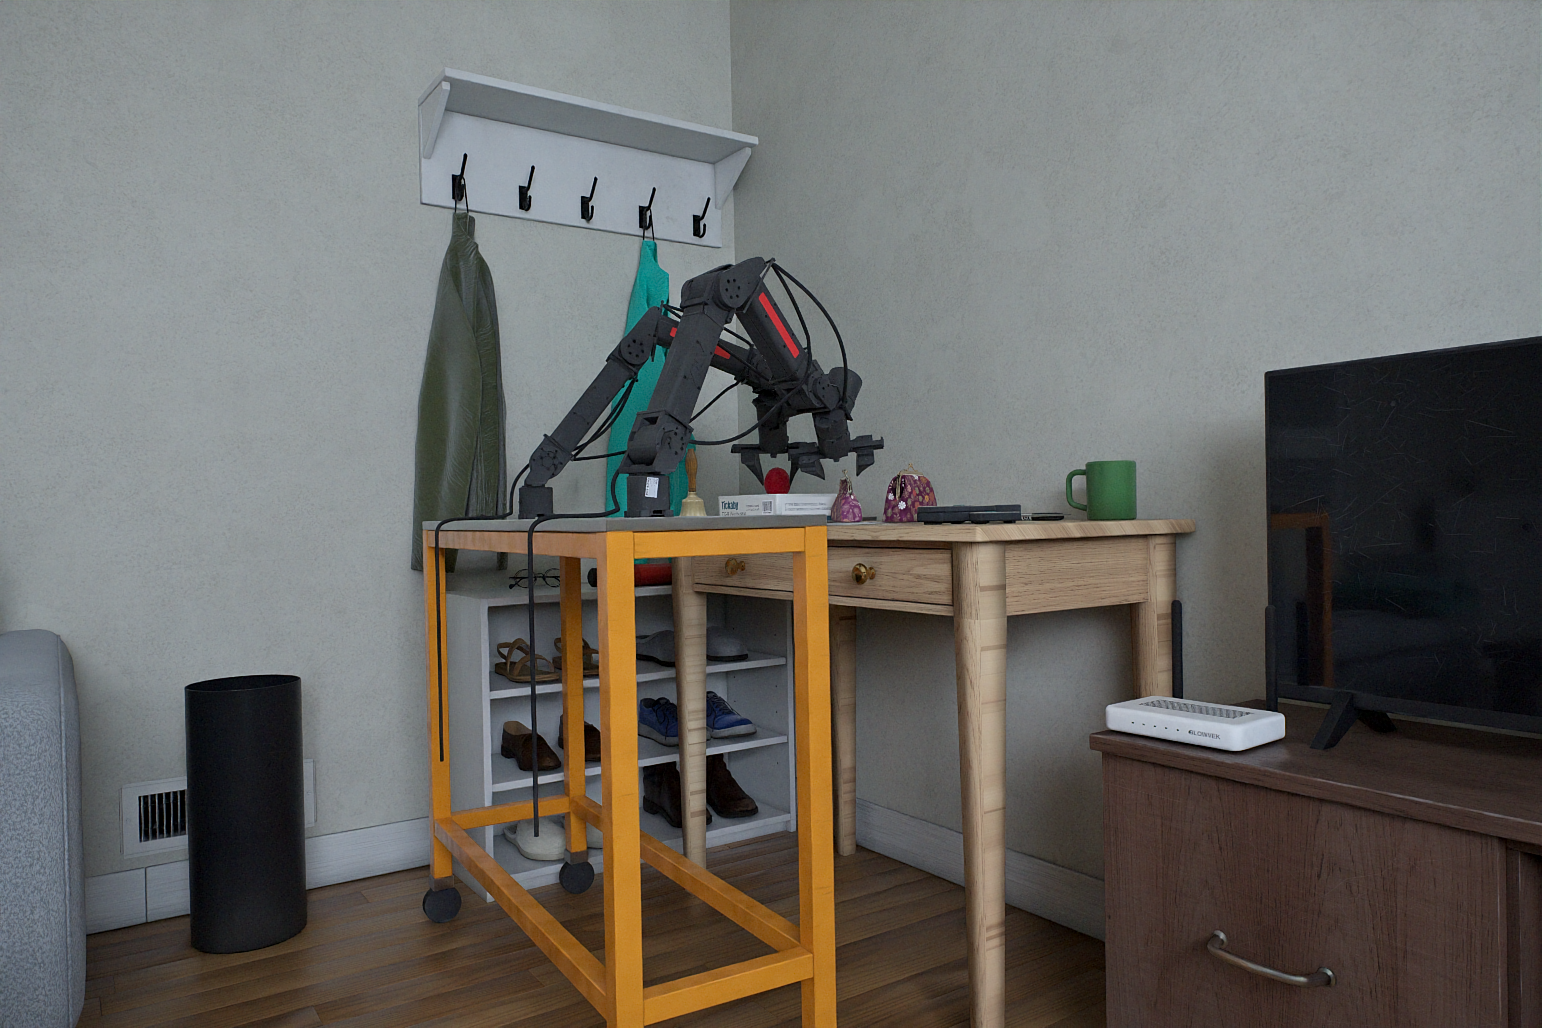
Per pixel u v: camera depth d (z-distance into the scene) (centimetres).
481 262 238.4
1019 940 189.0
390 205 233.3
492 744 242.4
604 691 123.3
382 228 232.3
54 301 198.2
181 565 210.0
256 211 217.9
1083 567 159.7
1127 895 136.3
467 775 221.1
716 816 254.3
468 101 234.0
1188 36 170.8
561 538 135.5
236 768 189.7
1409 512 125.1
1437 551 122.7
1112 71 183.1
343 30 227.8
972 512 163.1
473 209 242.1
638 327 192.7
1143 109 178.1
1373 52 147.2
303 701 222.7
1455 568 121.2
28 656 148.5
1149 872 133.5
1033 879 200.2
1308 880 116.5
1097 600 161.5
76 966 129.8
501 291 247.6
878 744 239.3
